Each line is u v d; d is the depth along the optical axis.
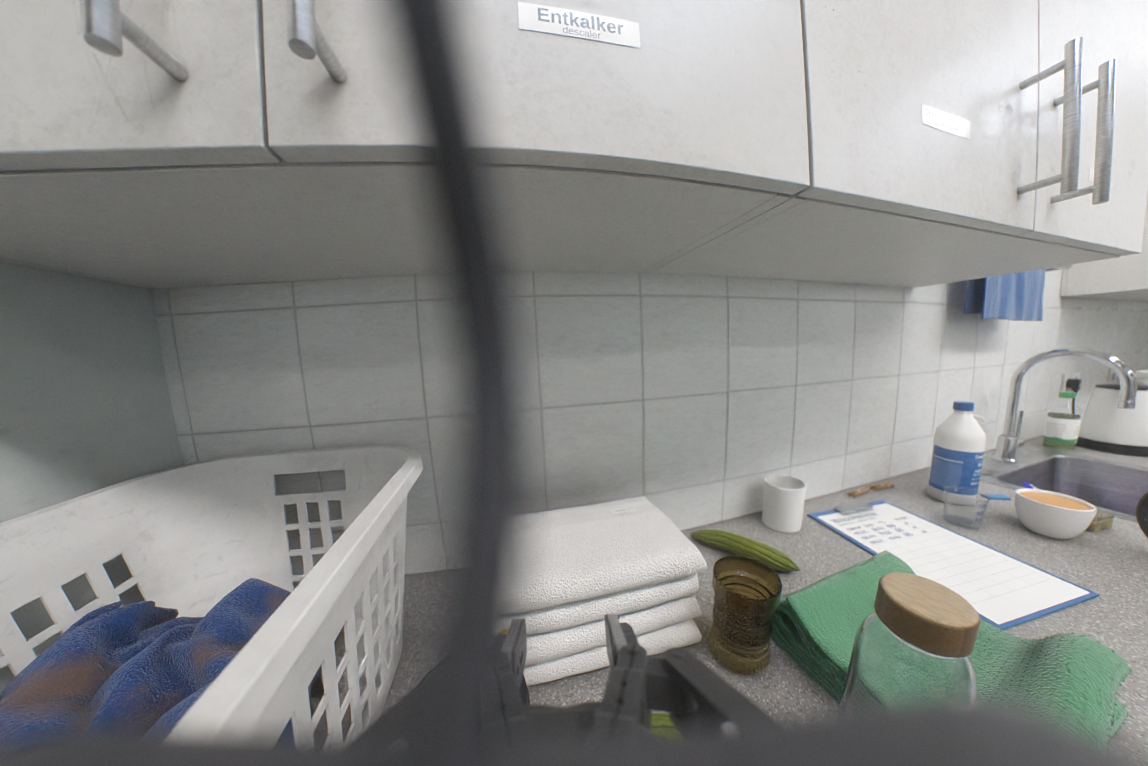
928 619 0.157
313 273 0.410
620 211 0.289
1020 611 0.340
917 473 0.774
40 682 0.178
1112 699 0.192
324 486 0.486
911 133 0.256
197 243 0.269
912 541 0.505
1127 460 0.702
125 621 0.236
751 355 0.626
